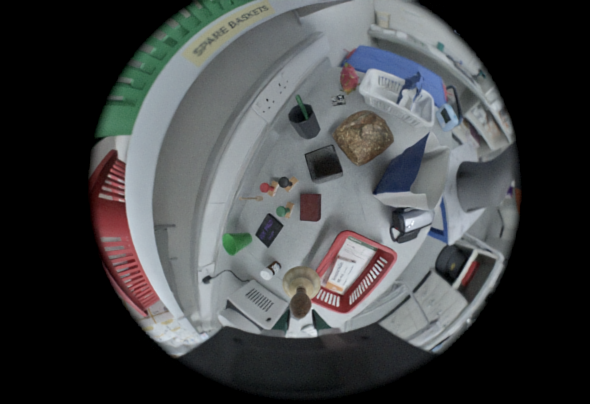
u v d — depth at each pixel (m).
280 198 0.403
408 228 0.206
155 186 0.133
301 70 0.276
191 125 0.167
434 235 0.336
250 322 0.204
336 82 0.380
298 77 0.289
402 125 0.294
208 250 0.316
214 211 0.294
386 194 0.214
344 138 0.292
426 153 0.155
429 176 0.152
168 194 0.172
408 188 0.127
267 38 0.147
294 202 0.386
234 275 0.446
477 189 0.120
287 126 0.423
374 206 0.311
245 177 0.386
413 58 0.465
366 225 0.313
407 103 0.233
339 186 0.348
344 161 0.350
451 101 0.486
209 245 0.315
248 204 0.445
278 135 0.419
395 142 0.302
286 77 0.249
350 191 0.337
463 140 0.573
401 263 0.257
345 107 0.361
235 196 0.394
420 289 0.635
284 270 0.375
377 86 0.322
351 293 0.280
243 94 0.233
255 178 0.433
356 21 0.221
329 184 0.358
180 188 0.202
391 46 0.509
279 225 0.378
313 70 0.352
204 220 0.268
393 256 0.217
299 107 0.315
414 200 0.146
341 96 0.347
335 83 0.381
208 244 0.309
